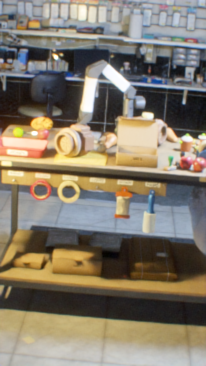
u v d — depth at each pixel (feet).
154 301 12.698
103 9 20.767
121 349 10.976
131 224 16.482
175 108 21.737
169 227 16.457
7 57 20.978
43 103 21.951
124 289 11.586
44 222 16.219
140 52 21.113
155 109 21.790
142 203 17.998
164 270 11.975
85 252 12.099
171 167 10.887
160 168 10.988
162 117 21.856
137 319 11.988
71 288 11.642
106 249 12.732
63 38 21.250
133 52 21.268
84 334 11.366
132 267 12.119
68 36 20.093
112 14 20.827
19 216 16.475
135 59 21.308
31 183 11.017
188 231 16.280
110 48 21.241
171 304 12.619
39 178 10.981
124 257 12.788
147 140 11.422
